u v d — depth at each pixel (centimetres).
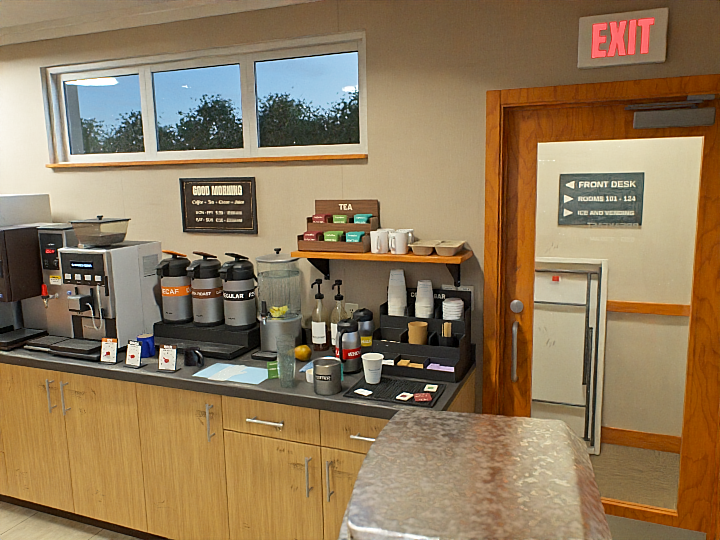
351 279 293.1
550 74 244.0
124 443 281.3
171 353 268.6
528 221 264.0
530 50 245.4
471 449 174.5
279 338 286.8
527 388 275.7
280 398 240.5
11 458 314.9
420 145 269.3
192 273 296.7
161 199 330.1
